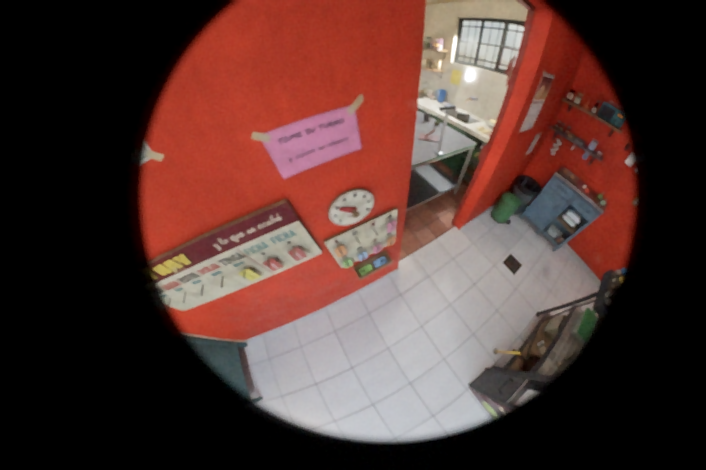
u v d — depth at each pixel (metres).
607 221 1.124
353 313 1.347
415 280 1.563
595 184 1.197
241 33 0.182
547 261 1.591
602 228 1.186
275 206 0.441
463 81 2.240
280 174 0.408
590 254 1.344
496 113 2.033
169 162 0.223
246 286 0.604
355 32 0.281
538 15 0.505
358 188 0.594
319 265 0.803
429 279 1.566
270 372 0.915
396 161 0.611
